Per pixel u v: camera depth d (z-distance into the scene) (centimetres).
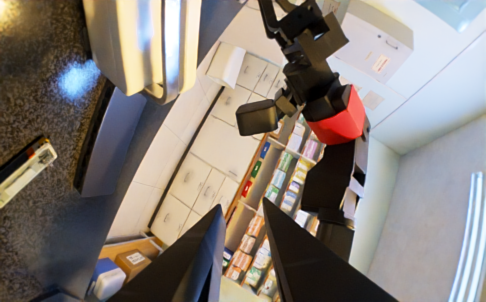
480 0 53.3
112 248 134.1
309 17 13.4
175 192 215.6
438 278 103.7
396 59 118.4
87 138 17.8
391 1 102.9
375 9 115.1
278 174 237.0
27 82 9.8
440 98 133.7
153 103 27.5
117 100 18.4
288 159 249.3
